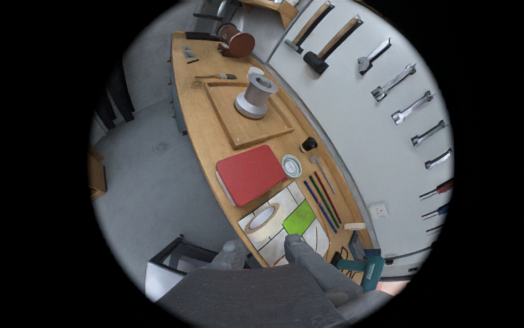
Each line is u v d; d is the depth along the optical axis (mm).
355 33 243
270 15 435
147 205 677
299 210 393
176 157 988
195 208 913
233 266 72
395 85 245
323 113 519
